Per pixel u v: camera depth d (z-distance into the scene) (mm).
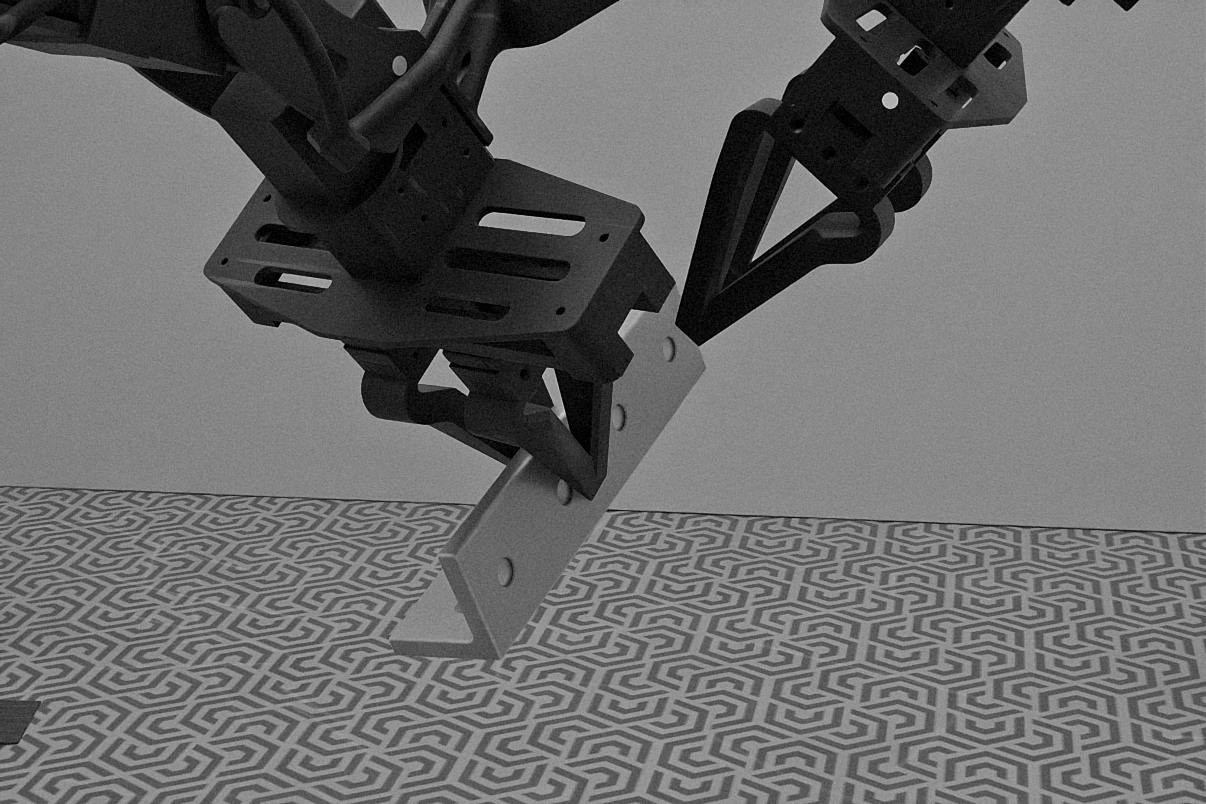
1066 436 1236
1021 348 1228
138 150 1295
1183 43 1170
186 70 520
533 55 1237
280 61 521
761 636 1087
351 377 1307
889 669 1041
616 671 1044
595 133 1242
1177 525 1237
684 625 1105
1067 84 1187
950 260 1223
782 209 1233
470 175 595
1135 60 1177
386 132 550
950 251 1222
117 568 1208
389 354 618
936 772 925
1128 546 1216
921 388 1245
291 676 1045
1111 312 1214
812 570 1185
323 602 1147
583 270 556
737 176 597
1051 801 895
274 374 1316
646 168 1242
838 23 542
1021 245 1214
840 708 995
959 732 966
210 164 1289
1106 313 1214
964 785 912
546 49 1235
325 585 1174
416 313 579
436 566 1202
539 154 1251
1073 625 1095
